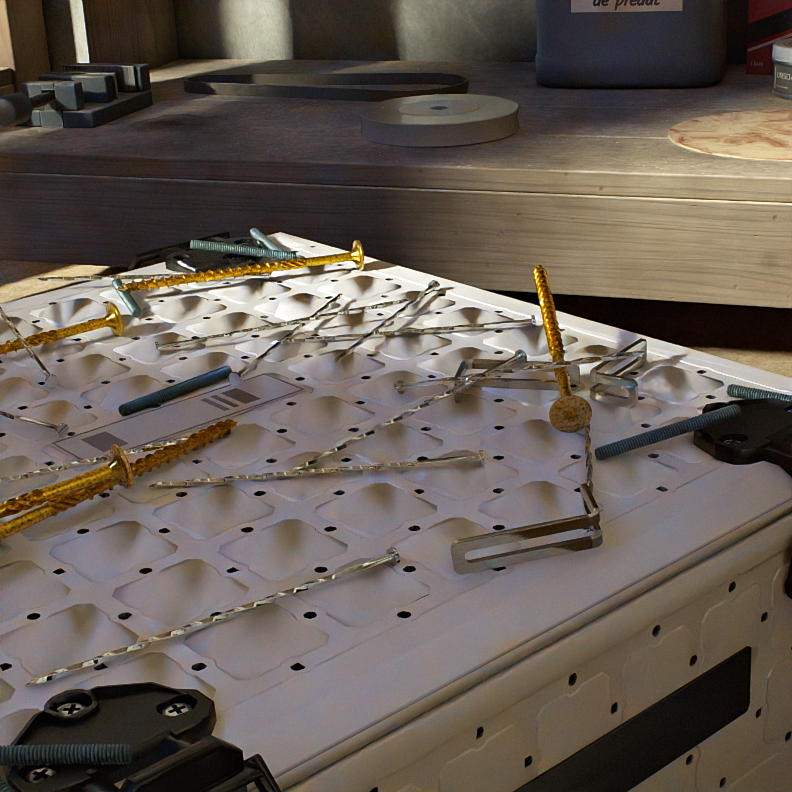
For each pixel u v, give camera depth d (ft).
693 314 4.615
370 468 2.146
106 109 4.565
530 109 4.483
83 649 1.724
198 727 1.530
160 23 5.659
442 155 3.930
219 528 2.007
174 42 5.779
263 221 4.040
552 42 4.734
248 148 4.129
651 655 1.917
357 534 1.973
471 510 2.028
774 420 2.209
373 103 4.330
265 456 2.233
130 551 1.954
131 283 2.981
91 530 2.022
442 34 5.477
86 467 2.221
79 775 1.452
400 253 3.937
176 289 3.064
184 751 1.420
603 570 1.865
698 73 4.653
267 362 2.625
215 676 1.660
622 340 2.646
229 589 1.845
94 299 3.028
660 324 4.540
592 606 1.814
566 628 1.787
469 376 2.329
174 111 4.721
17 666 1.699
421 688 1.651
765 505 2.043
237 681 1.648
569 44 4.710
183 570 1.898
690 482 2.077
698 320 4.559
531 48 5.384
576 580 1.839
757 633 2.086
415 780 1.663
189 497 2.104
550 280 3.822
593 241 3.744
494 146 4.008
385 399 2.427
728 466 2.121
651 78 4.680
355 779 1.590
